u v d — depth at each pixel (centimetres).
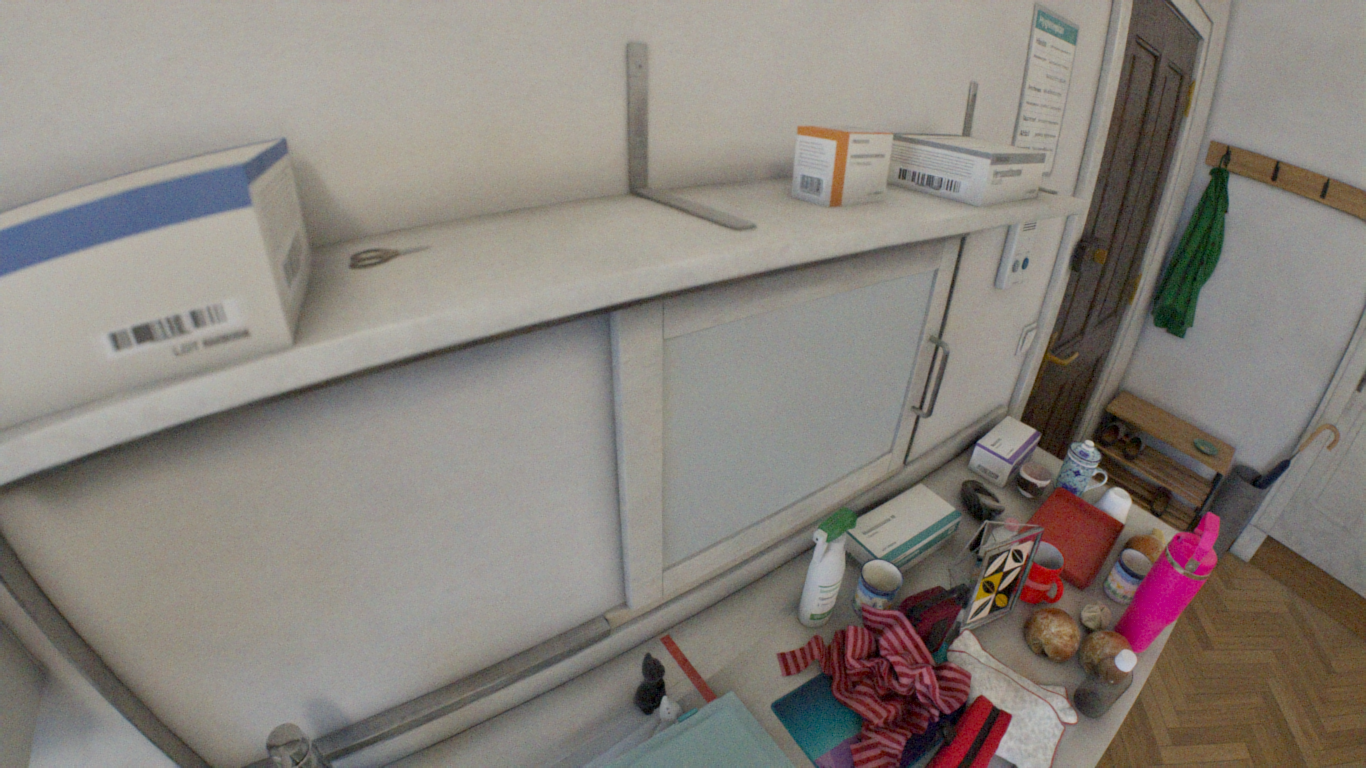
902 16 61.4
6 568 30.2
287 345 24.2
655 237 39.3
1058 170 104.1
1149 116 127.7
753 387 74.6
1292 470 177.1
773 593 97.1
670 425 69.0
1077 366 176.7
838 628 90.3
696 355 66.0
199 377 21.8
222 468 41.9
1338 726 123.2
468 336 29.0
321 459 47.3
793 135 61.0
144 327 20.1
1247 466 192.7
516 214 45.7
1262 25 140.8
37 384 18.0
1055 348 155.5
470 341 47.5
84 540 35.9
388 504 53.4
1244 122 162.4
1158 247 179.9
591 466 67.0
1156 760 134.1
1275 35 138.0
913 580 98.8
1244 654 160.3
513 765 69.5
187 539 42.1
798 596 96.4
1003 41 74.8
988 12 69.8
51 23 21.3
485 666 72.7
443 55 38.2
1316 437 158.5
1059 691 75.0
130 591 40.1
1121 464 254.8
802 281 69.3
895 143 60.9
